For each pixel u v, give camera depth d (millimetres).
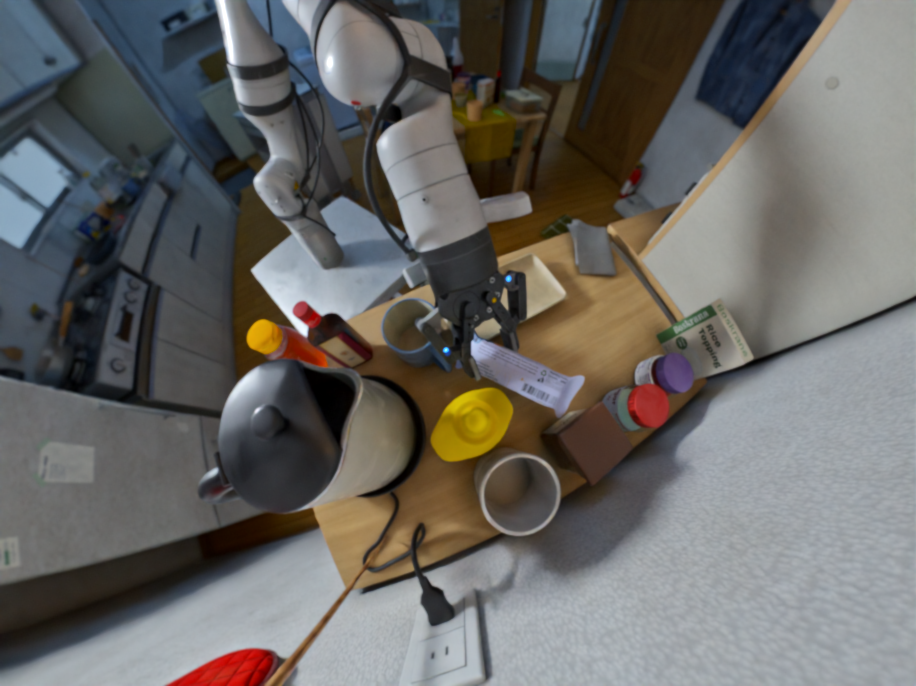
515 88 2286
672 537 145
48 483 219
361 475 190
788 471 110
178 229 1074
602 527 217
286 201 451
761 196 211
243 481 140
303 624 217
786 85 118
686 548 126
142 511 425
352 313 639
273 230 1750
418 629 166
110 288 620
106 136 770
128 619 220
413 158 167
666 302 450
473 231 202
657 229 510
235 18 148
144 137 950
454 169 179
